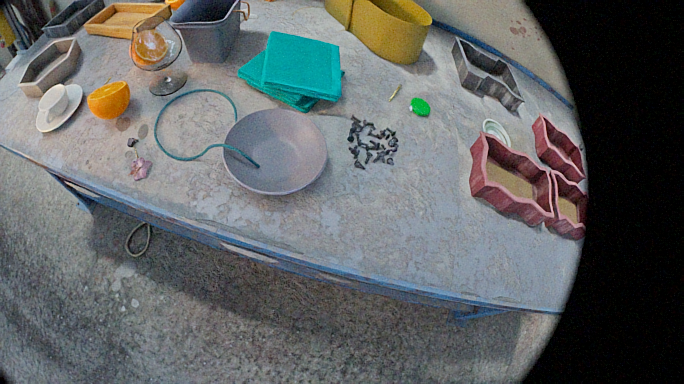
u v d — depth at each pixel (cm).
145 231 131.5
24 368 93.2
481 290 39.8
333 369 102.1
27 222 134.2
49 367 96.7
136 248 127.8
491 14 62.4
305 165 50.1
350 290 117.3
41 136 58.8
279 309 115.1
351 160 52.2
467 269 41.9
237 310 115.3
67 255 125.8
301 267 106.1
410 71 63.8
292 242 45.9
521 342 92.2
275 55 54.0
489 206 47.0
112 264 124.2
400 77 62.5
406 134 54.7
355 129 54.0
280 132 53.3
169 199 49.8
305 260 42.0
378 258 44.1
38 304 112.6
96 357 103.0
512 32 62.3
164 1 84.9
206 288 119.6
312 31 70.8
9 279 117.4
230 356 106.3
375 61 65.0
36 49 82.9
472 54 63.8
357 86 60.7
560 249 40.4
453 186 49.3
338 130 55.2
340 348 106.2
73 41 68.0
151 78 64.2
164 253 126.7
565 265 38.2
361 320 111.1
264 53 60.2
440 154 52.5
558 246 40.8
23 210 137.8
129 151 54.6
